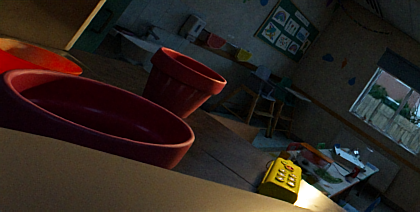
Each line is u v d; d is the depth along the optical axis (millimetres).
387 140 4566
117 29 2133
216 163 555
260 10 3305
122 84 622
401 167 4523
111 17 1497
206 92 632
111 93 314
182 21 2574
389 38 4701
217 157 580
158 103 596
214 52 3066
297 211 65
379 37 4709
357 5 4768
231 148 661
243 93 3896
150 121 338
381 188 4385
